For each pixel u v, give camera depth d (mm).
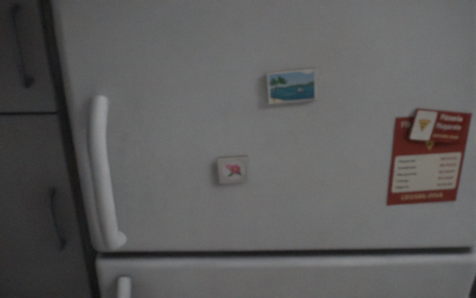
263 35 619
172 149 695
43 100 934
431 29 620
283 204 748
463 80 656
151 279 815
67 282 1165
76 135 681
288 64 639
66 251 1118
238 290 834
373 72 647
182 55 628
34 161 999
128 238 771
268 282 827
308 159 710
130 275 810
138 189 727
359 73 648
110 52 623
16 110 942
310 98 659
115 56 626
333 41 625
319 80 651
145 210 746
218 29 613
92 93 650
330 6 603
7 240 1098
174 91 652
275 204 748
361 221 769
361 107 672
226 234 773
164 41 618
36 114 949
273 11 604
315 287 836
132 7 596
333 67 642
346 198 746
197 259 807
